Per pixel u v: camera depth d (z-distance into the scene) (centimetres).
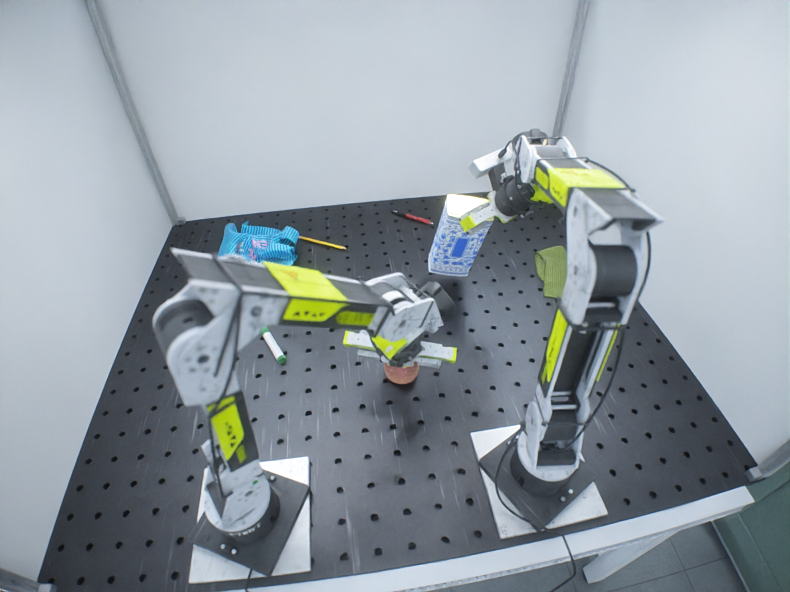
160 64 95.9
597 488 65.5
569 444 56.3
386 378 82.8
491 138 123.8
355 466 69.5
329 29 97.3
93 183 84.5
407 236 118.3
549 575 126.0
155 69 96.5
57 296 70.2
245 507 53.5
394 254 112.2
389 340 52.8
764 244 62.1
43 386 64.0
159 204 117.1
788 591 96.2
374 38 100.2
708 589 118.5
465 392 81.2
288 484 64.8
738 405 70.3
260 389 81.1
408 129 118.3
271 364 85.7
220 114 107.1
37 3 65.9
